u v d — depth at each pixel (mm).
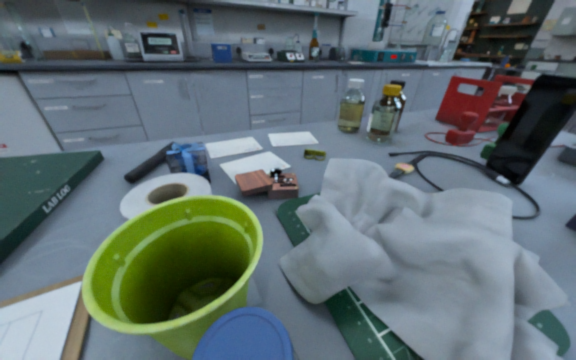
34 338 151
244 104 1784
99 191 306
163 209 155
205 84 1596
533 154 324
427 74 2429
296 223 260
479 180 364
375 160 415
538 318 176
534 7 5423
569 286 204
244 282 109
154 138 1642
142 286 144
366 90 2205
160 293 161
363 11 2434
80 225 250
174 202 159
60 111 1351
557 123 296
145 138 1618
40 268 203
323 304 183
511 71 5867
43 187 280
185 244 172
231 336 74
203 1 1725
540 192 339
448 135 499
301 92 1932
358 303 182
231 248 177
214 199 165
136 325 90
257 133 518
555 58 4999
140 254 144
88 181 326
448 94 618
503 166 371
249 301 183
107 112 1448
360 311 177
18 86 1250
